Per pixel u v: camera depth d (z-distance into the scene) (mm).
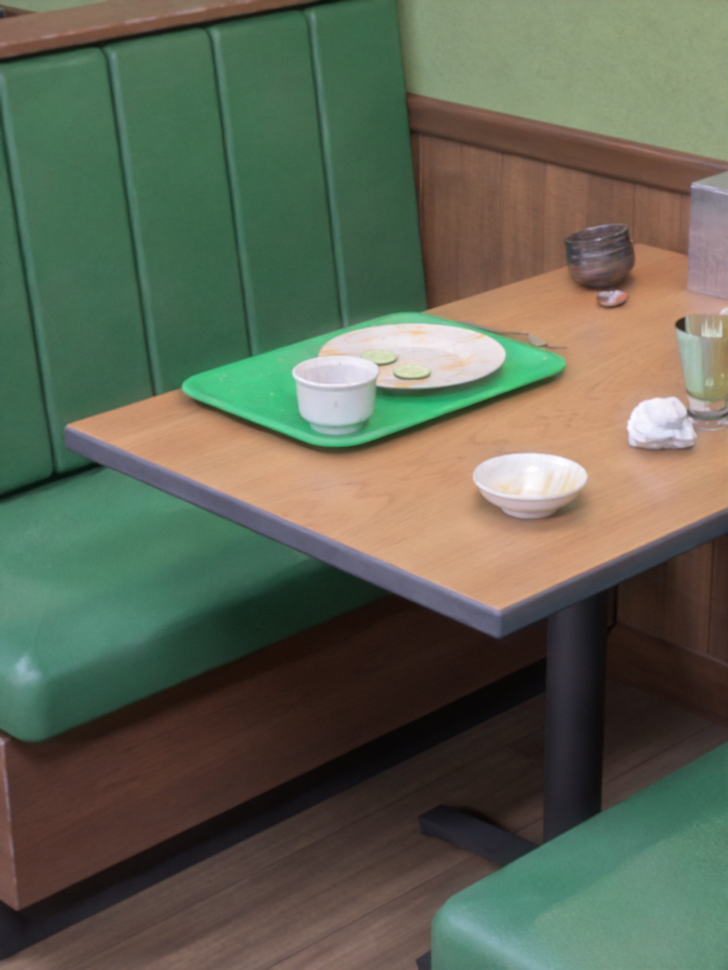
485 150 3397
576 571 2147
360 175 3417
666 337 2795
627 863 2176
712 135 3069
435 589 2126
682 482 2352
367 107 3406
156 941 2856
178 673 2754
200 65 3173
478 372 2618
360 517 2277
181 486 2394
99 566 2841
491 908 2115
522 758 3281
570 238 2999
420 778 3232
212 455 2443
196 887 2972
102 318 3120
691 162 3084
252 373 2666
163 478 2415
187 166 3184
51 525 2965
